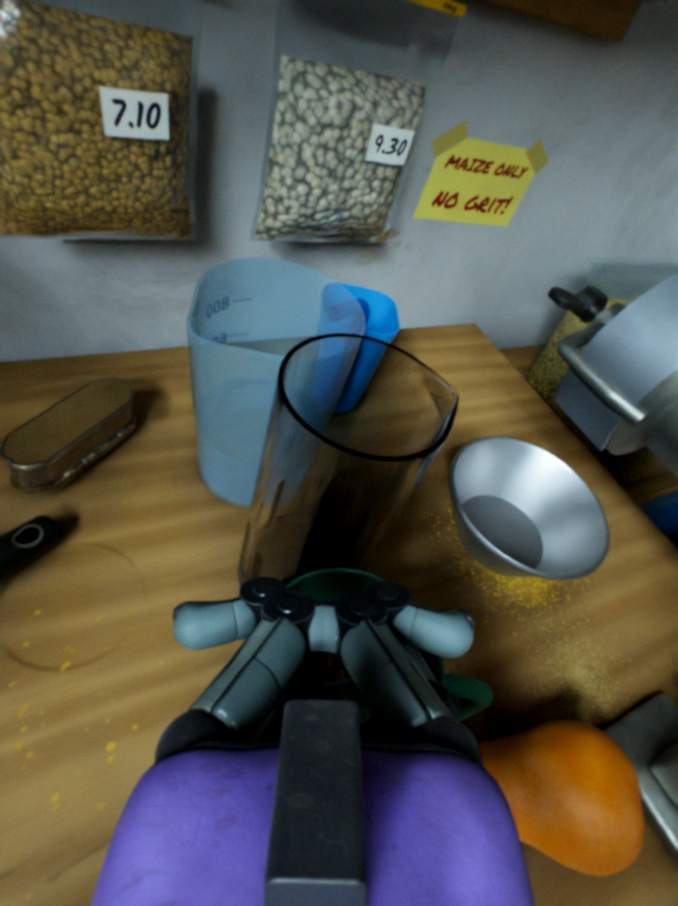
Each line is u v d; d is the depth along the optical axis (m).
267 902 0.070
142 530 0.343
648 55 0.460
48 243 0.366
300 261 0.471
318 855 0.071
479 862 0.095
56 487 0.334
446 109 0.416
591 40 0.425
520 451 0.428
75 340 0.435
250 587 0.171
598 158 0.529
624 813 0.240
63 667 0.278
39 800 0.241
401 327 0.604
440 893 0.089
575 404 0.276
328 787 0.080
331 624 0.159
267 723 0.164
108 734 0.264
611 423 0.256
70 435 0.330
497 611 0.372
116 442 0.371
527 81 0.428
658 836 0.300
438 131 0.429
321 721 0.092
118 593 0.312
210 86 0.334
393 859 0.089
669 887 0.285
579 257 0.645
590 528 0.395
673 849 0.292
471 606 0.369
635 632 0.391
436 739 0.118
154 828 0.097
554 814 0.245
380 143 0.339
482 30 0.381
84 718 0.266
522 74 0.421
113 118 0.266
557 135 0.484
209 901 0.085
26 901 0.219
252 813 0.094
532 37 0.401
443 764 0.107
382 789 0.099
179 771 0.104
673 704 0.346
